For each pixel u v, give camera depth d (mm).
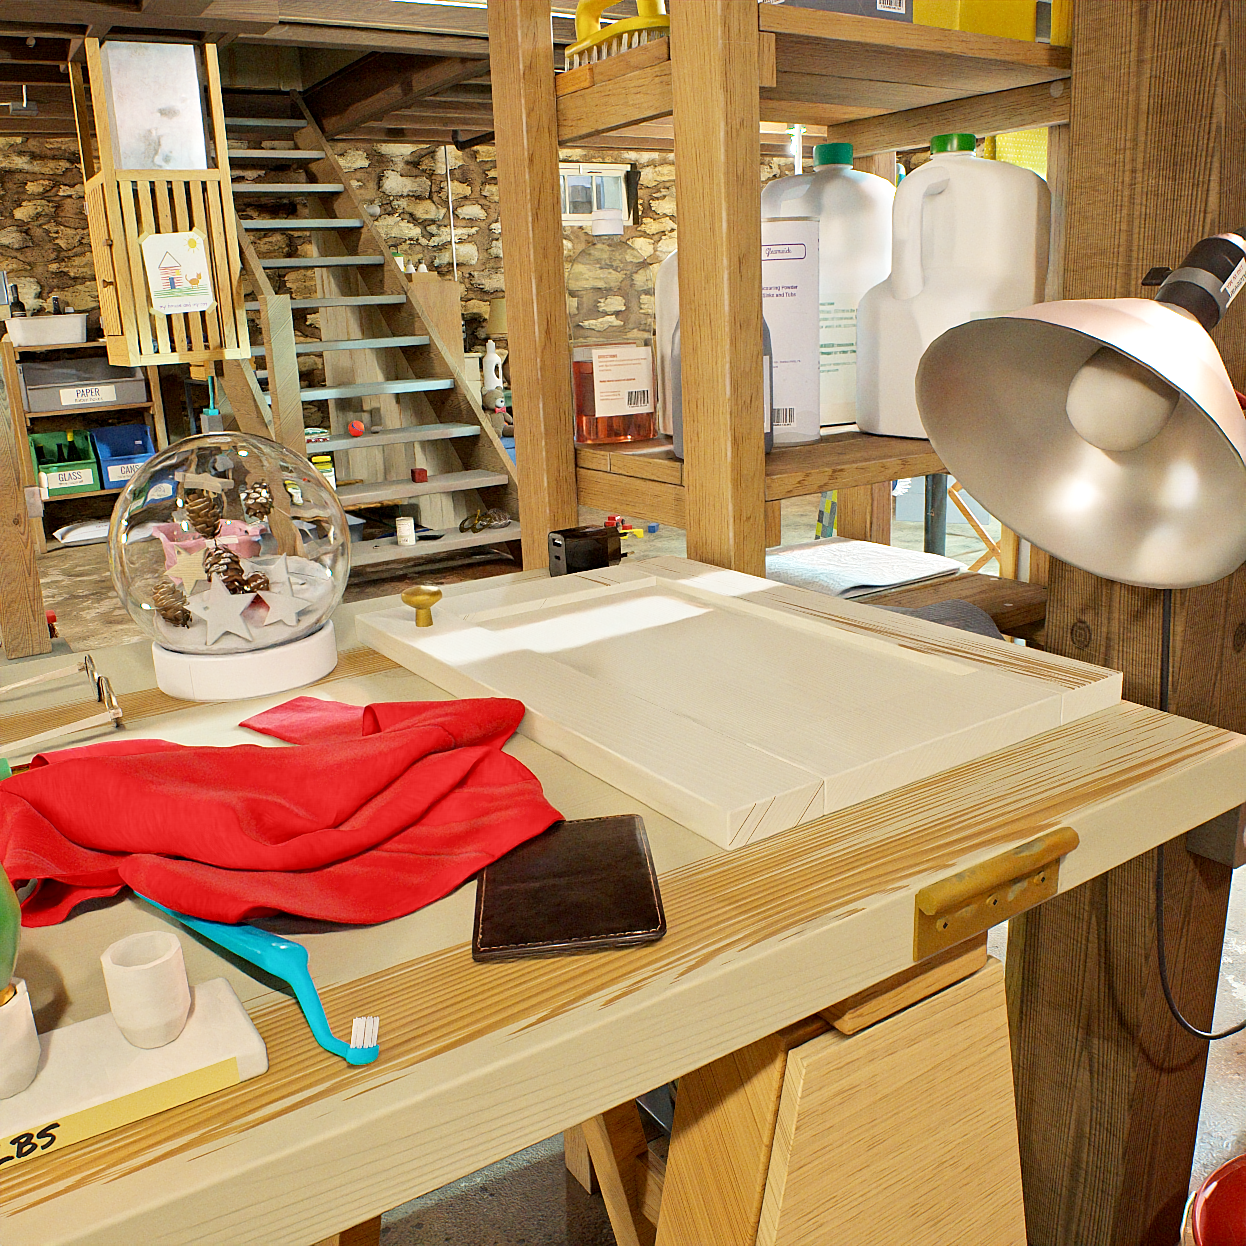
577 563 951
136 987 334
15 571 3605
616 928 409
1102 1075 1108
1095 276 960
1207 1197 1039
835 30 886
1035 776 540
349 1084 344
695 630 762
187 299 4137
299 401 4144
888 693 627
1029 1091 1194
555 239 1125
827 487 980
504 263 1163
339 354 6461
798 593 817
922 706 585
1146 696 994
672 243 7864
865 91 1126
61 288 5879
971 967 512
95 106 3838
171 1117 332
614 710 599
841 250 1237
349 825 497
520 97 1078
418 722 553
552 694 628
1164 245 903
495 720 581
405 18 3937
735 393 903
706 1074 521
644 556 5004
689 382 938
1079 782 531
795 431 1120
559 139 1105
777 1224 485
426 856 483
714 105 848
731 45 835
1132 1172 1119
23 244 5734
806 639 731
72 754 571
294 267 5468
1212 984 1126
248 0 3597
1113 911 1064
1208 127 853
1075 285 978
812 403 1122
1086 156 945
